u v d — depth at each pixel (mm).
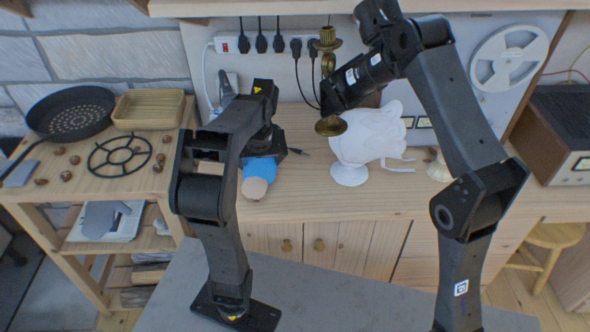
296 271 855
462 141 459
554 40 873
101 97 1236
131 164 1024
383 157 995
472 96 482
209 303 786
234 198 537
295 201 976
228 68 1201
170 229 1102
